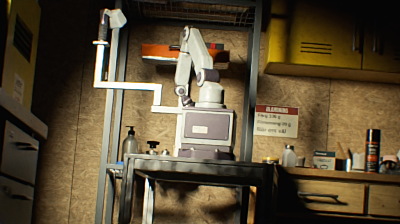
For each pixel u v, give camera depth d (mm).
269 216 3382
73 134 4586
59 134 4586
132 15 4665
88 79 4622
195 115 3652
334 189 3958
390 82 4594
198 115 3651
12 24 3323
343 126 4592
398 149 4577
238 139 4583
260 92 4614
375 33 4313
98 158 4570
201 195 4547
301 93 4613
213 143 3631
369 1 4378
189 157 3620
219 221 4530
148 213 3954
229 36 4651
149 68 4629
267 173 3411
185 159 3448
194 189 4551
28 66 3699
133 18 4640
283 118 4592
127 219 3442
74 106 4604
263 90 4615
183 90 4030
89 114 4599
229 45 4645
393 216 4134
